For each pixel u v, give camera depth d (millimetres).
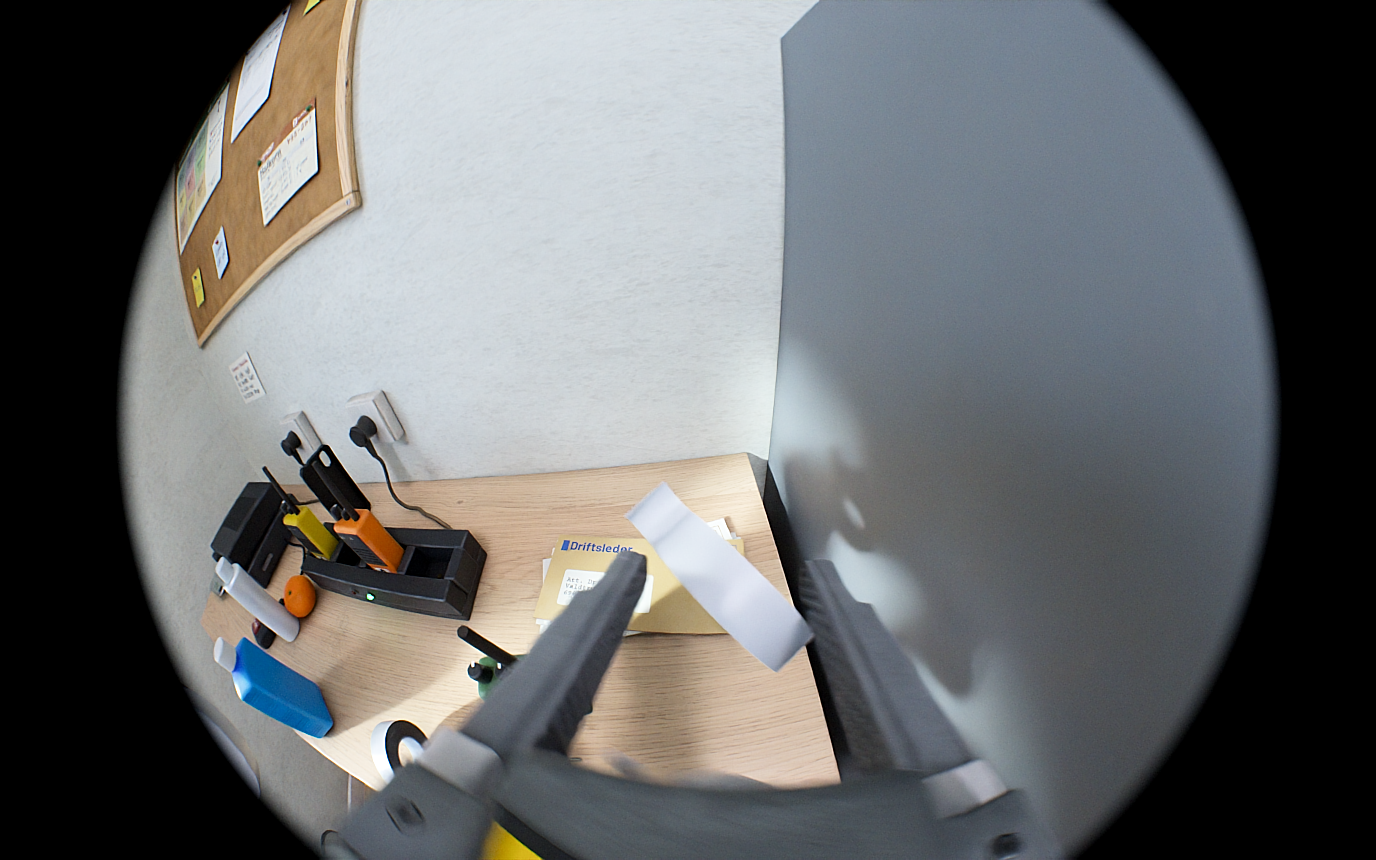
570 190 285
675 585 339
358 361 341
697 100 244
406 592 262
